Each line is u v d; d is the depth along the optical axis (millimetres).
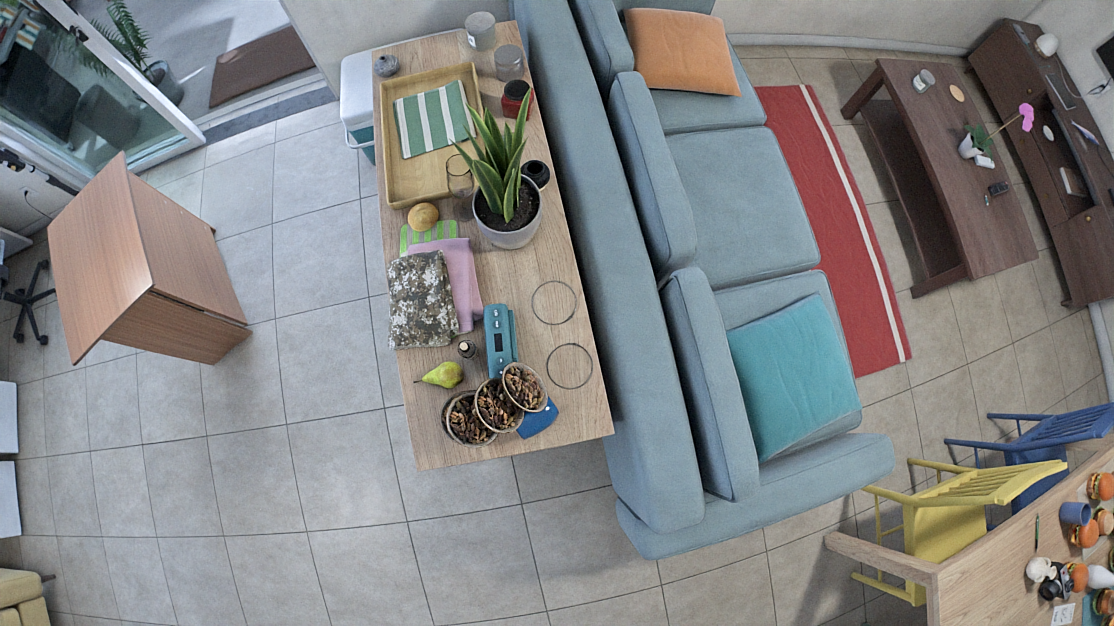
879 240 2025
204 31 2318
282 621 1621
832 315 1502
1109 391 1837
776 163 1623
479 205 1040
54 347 1856
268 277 1953
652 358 1092
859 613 1641
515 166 831
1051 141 1893
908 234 2037
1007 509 1719
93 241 1202
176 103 2155
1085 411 1227
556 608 1676
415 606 1666
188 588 1625
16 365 1823
